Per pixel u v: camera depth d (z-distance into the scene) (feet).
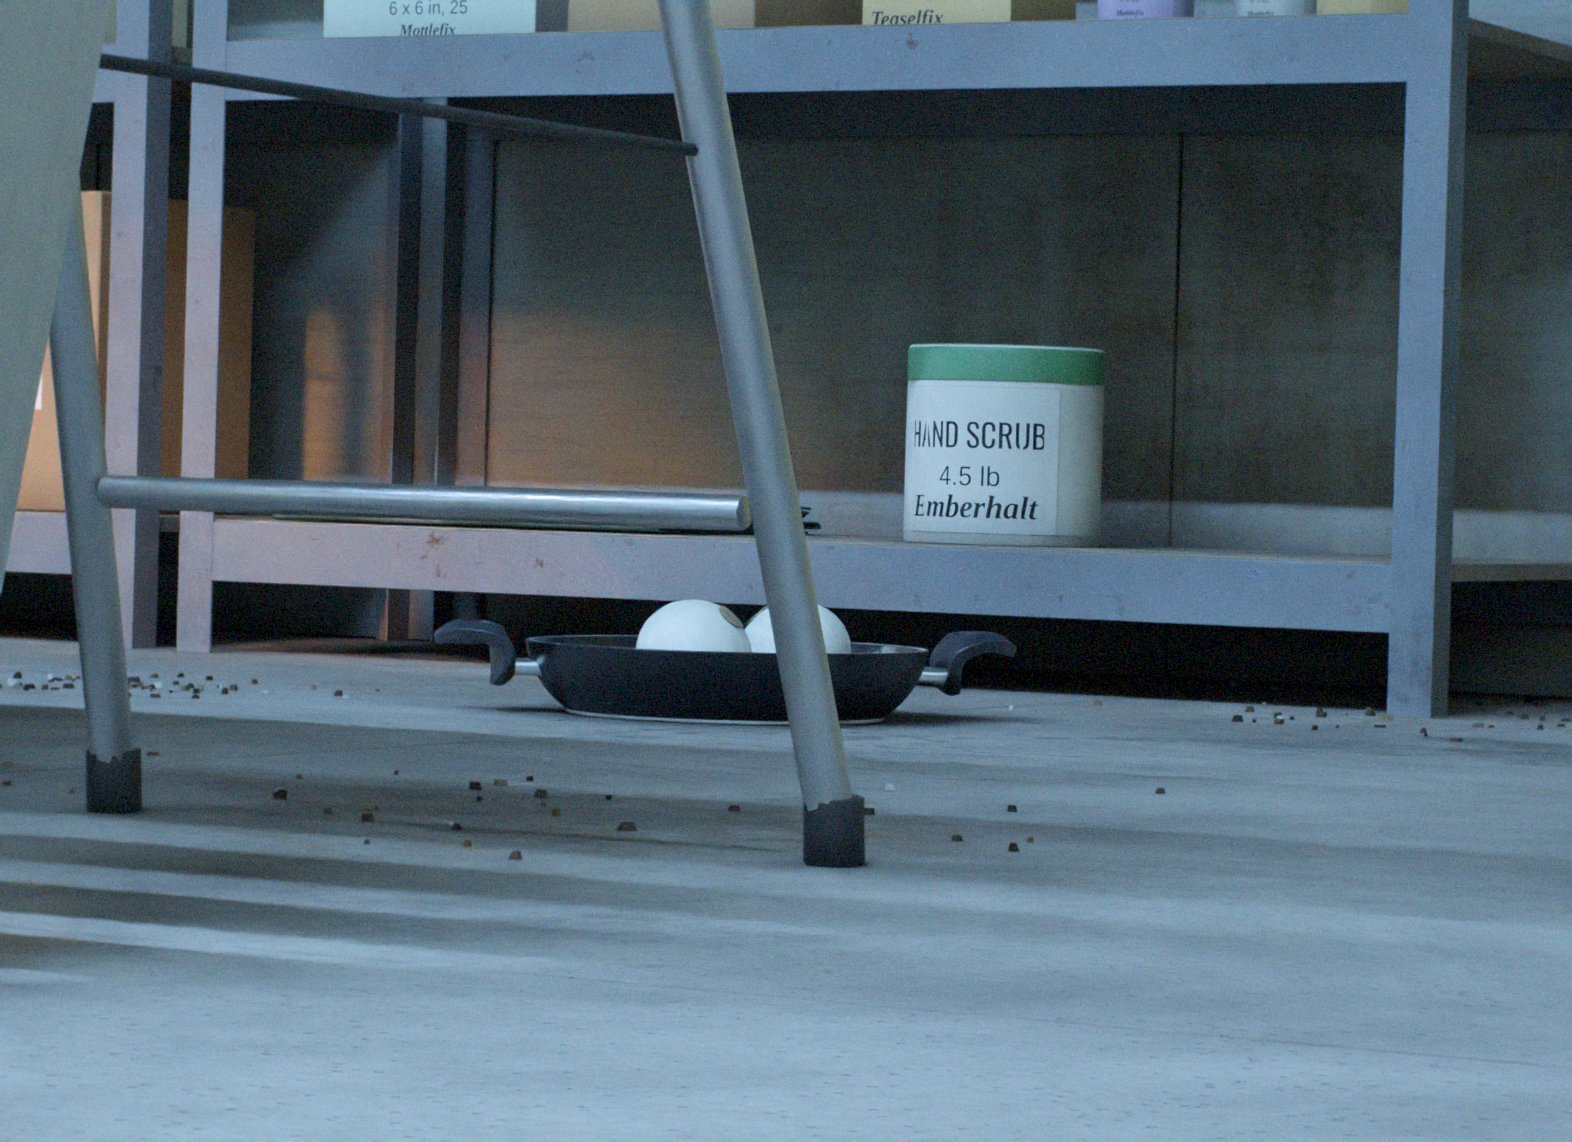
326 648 14.286
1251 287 13.719
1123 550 12.737
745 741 9.955
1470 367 13.393
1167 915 6.194
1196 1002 5.156
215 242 13.683
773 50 12.790
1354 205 13.564
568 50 13.105
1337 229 13.589
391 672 12.766
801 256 14.441
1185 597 12.200
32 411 5.118
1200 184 13.797
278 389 15.381
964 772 9.113
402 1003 4.923
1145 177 13.883
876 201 14.315
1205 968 5.524
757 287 6.632
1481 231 13.377
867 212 14.330
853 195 14.354
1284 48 12.067
